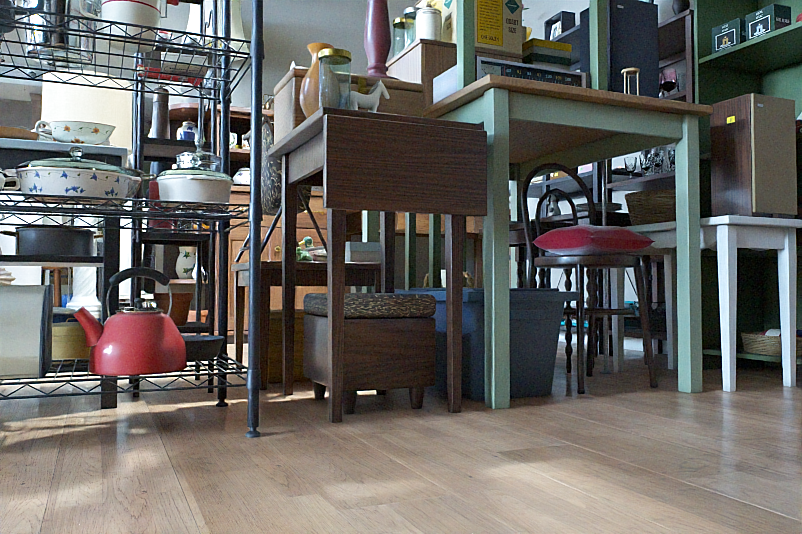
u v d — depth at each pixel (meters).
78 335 1.809
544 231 2.563
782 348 2.266
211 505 1.020
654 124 2.099
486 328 1.862
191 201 1.493
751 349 2.549
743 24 2.624
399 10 4.706
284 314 2.051
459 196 1.716
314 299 1.903
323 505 1.022
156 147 2.178
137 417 1.697
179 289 4.065
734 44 2.632
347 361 1.719
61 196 1.356
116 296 1.834
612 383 2.308
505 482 1.143
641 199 2.534
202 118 2.397
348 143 1.603
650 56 2.325
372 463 1.263
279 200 2.229
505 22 2.565
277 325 2.289
